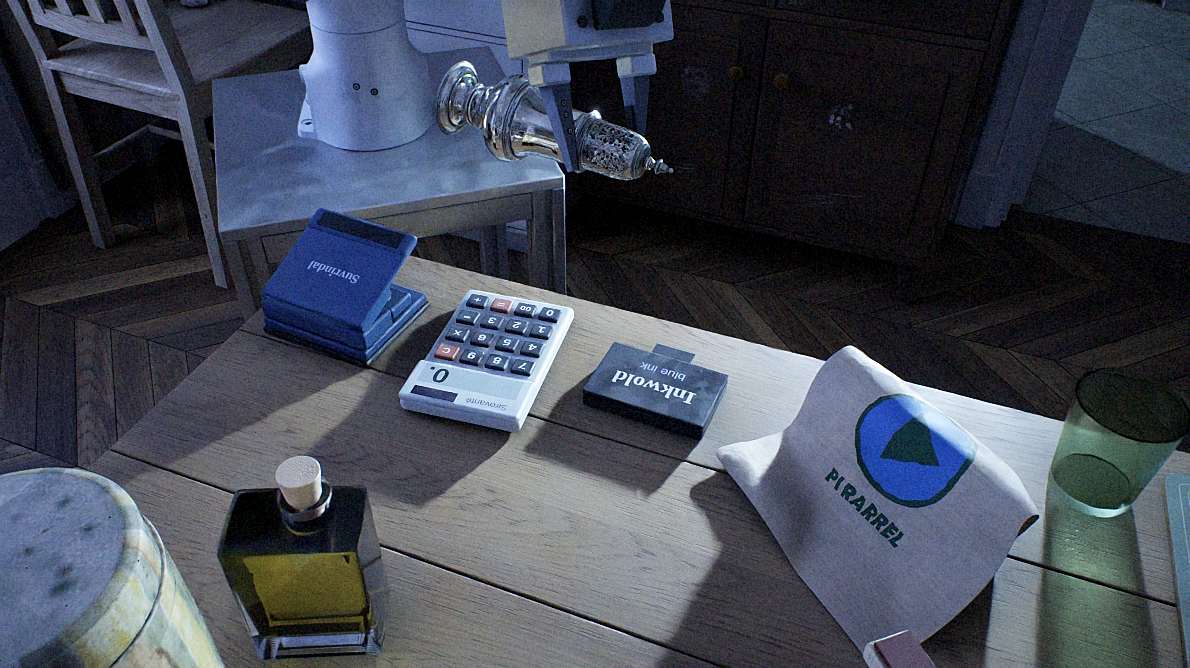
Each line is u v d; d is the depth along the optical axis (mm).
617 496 715
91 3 1796
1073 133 2722
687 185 2083
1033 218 2382
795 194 1996
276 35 2077
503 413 751
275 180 1100
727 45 1854
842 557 668
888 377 720
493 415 752
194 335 2010
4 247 2245
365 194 1079
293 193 1079
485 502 709
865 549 669
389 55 1108
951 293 2143
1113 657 616
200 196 2000
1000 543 610
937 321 2066
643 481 726
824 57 1796
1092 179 2528
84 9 2299
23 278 2157
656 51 1918
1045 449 755
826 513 701
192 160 1952
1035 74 2096
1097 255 2261
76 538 395
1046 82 2104
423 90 1174
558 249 1179
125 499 413
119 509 407
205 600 642
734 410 786
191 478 727
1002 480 626
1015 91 2126
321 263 838
